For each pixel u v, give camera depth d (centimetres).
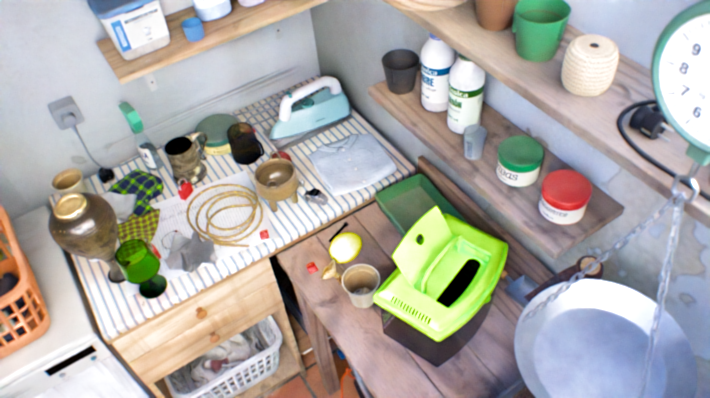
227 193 173.8
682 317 111.1
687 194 74.0
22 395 148.8
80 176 175.4
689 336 111.8
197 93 190.7
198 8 160.9
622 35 92.9
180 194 172.0
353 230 164.3
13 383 144.7
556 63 93.9
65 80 163.9
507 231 152.1
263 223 165.7
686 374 89.8
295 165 180.4
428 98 130.1
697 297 105.3
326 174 174.6
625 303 99.6
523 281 147.4
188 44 157.0
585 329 98.9
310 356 233.9
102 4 145.3
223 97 197.3
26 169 173.5
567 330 99.0
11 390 145.5
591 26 97.5
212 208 171.0
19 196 177.5
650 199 103.9
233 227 164.4
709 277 100.7
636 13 88.8
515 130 126.5
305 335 220.2
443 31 102.4
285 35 196.0
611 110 85.5
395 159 178.9
